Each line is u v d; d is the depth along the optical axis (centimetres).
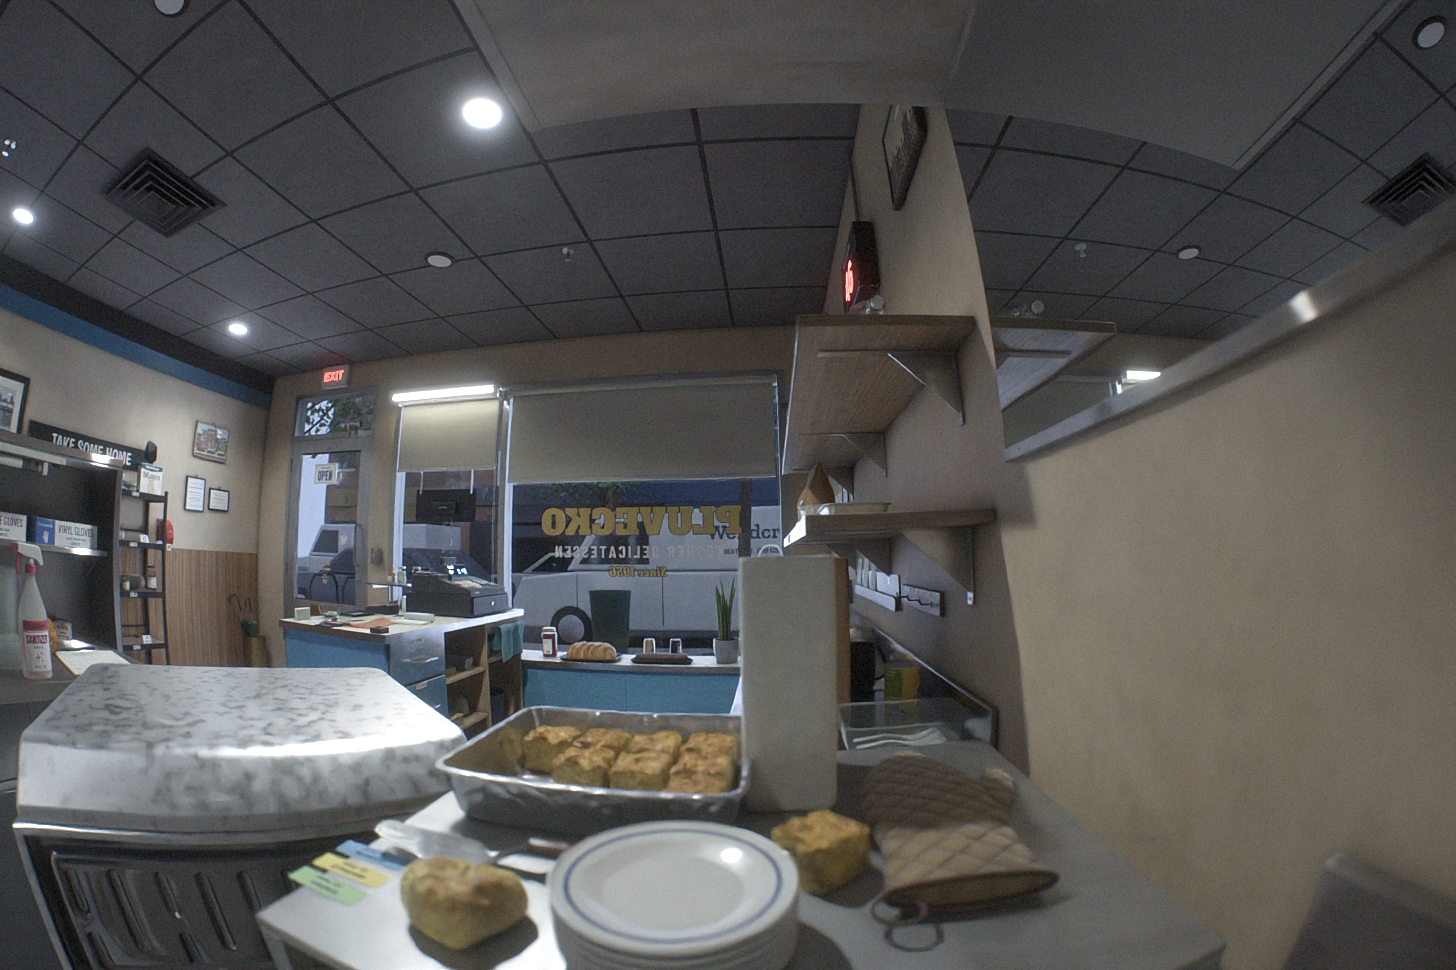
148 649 204.1
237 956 30.3
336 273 238.9
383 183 178.5
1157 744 37.8
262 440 364.5
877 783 51.1
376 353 356.3
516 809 44.3
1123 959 20.0
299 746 53.3
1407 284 13.1
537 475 346.7
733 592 310.1
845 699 101.7
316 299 261.8
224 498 318.2
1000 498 79.0
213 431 306.3
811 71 80.2
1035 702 64.2
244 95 107.1
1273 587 26.5
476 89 141.5
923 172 104.8
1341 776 16.2
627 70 78.5
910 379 114.0
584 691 297.2
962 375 94.0
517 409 354.8
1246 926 19.1
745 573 54.7
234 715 56.2
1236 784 26.4
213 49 81.1
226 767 42.7
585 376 356.8
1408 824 9.1
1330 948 9.6
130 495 203.8
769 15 68.0
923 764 54.4
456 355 365.5
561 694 297.5
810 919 32.0
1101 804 44.9
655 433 346.5
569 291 294.4
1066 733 55.0
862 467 209.3
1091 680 51.0
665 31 70.6
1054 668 59.9
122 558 209.9
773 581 54.6
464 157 174.1
